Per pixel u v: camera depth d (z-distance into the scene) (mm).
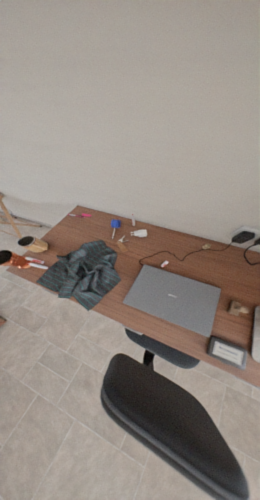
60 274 612
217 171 351
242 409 865
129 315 515
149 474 759
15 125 445
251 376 412
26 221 1827
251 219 459
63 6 204
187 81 229
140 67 233
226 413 860
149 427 308
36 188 841
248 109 234
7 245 1636
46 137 446
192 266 603
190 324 472
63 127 390
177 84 236
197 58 205
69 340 1105
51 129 411
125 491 736
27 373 1012
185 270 595
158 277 563
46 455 812
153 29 196
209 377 950
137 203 608
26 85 323
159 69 228
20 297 1305
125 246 675
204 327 465
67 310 1223
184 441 303
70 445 827
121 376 419
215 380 941
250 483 728
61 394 944
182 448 292
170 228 711
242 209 434
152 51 214
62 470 781
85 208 831
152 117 293
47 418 889
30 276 619
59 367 1020
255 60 190
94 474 769
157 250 654
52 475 774
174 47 203
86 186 627
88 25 212
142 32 201
